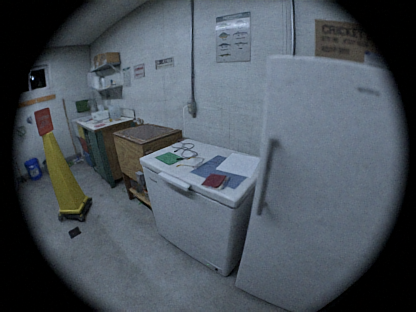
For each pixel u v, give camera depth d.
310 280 0.603
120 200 1.960
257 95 1.182
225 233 0.887
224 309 0.863
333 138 0.413
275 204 0.602
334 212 0.467
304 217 0.543
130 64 1.954
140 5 1.505
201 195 0.893
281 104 0.475
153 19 1.474
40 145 2.358
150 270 1.141
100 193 2.057
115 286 0.950
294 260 0.627
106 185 2.245
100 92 2.799
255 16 0.951
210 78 1.360
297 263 0.621
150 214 1.773
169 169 1.021
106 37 2.152
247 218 1.003
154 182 1.153
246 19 0.992
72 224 1.466
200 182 0.894
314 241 0.542
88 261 1.103
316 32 0.478
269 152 0.488
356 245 0.434
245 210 0.914
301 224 0.558
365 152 0.363
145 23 1.560
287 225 0.597
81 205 1.585
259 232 0.695
